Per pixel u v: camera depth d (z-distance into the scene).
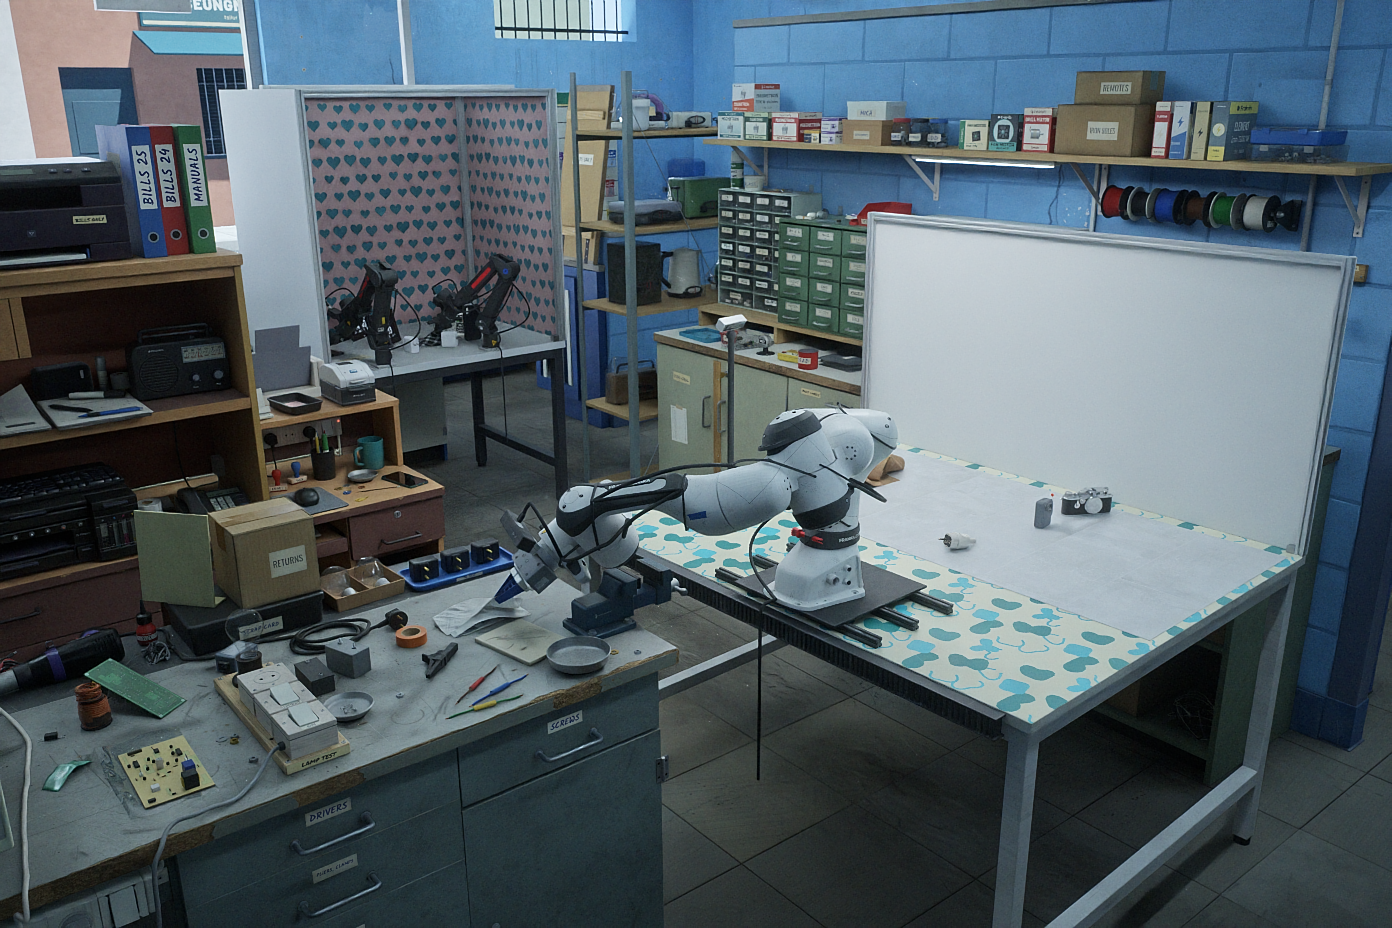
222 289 3.079
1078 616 2.375
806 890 2.750
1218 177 3.281
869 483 3.132
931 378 3.404
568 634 2.142
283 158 4.311
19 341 2.704
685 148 8.392
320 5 6.552
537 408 6.950
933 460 3.375
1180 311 2.789
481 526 5.066
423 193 5.383
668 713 3.535
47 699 1.938
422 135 5.313
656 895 2.223
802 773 3.221
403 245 5.379
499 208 5.313
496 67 7.315
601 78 7.814
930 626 2.334
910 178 4.151
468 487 5.565
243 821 1.621
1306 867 2.823
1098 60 3.498
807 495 2.020
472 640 2.121
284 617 2.165
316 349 4.435
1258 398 2.690
